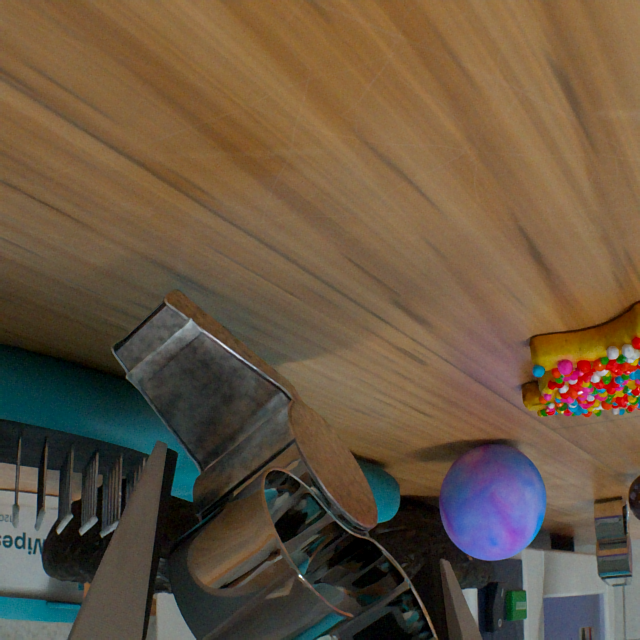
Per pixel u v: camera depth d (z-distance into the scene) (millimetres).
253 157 100
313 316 153
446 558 367
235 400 125
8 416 162
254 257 128
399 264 131
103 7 72
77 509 299
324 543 116
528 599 528
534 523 254
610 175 103
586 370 160
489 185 106
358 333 163
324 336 164
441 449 280
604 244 123
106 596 89
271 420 121
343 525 115
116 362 180
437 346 171
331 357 178
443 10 74
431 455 290
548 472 337
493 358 180
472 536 254
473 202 111
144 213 113
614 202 110
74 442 184
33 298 143
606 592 720
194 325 118
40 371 167
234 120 92
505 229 119
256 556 95
